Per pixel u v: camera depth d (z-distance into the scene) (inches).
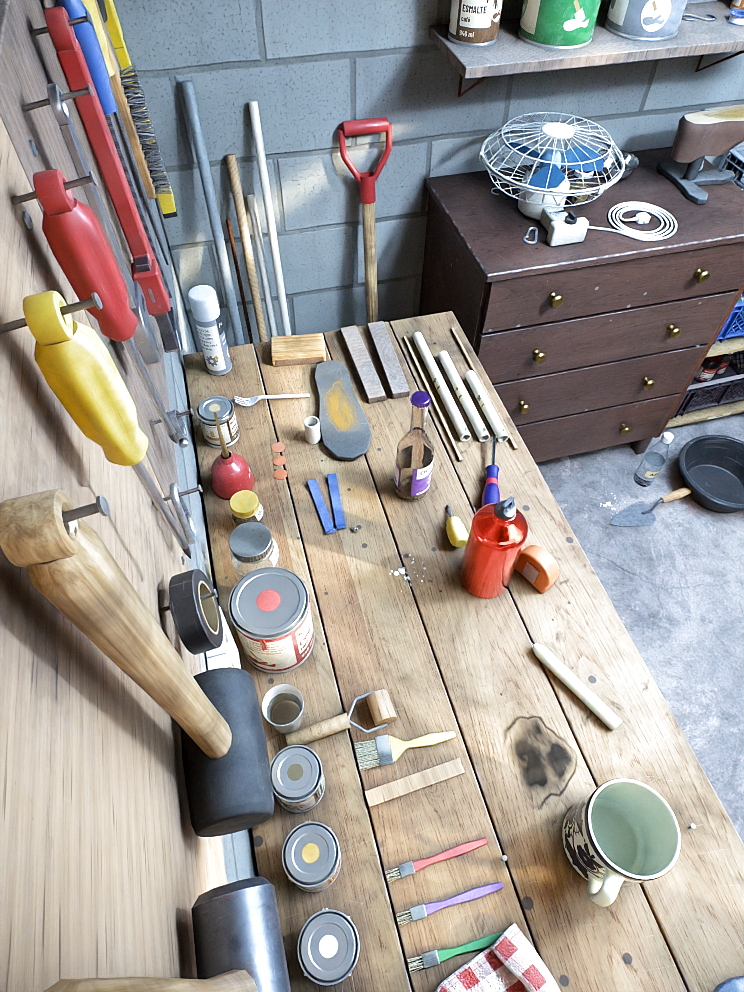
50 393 12.05
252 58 53.74
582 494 86.25
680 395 85.55
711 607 76.45
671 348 72.30
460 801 32.27
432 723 34.56
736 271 65.17
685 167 68.14
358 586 39.46
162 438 25.93
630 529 82.98
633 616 75.61
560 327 64.75
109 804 10.45
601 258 58.21
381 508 43.00
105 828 10.03
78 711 9.95
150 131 29.06
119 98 27.24
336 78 56.68
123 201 21.11
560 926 29.21
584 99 64.30
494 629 37.88
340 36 54.19
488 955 28.15
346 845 31.03
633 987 27.92
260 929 12.58
